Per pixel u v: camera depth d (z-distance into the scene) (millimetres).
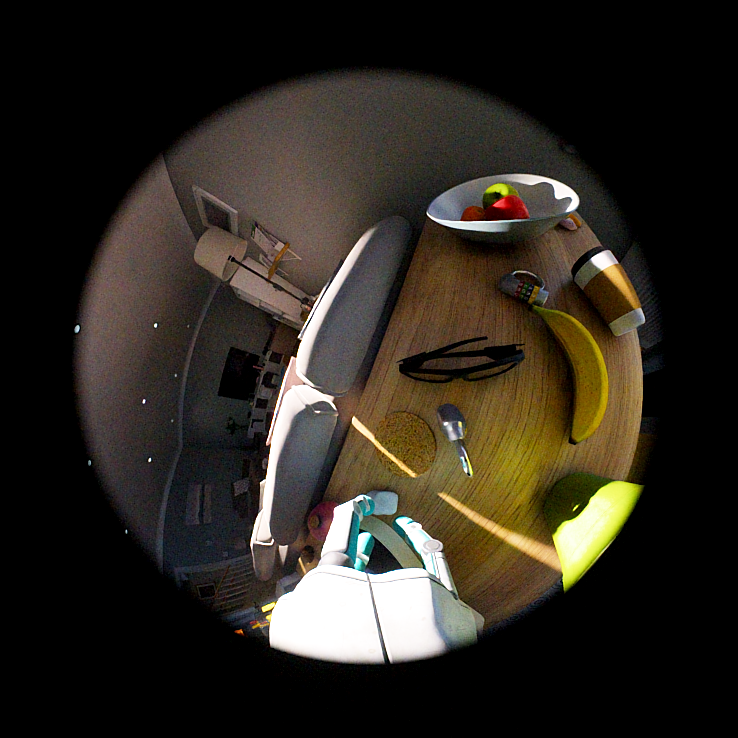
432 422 159
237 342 2617
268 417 2116
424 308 217
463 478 112
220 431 2447
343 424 291
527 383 101
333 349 210
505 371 116
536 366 98
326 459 280
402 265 330
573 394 60
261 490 419
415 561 82
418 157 173
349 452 222
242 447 2832
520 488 70
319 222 550
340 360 214
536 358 99
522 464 79
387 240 236
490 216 108
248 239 713
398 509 138
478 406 131
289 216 513
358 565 52
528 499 58
